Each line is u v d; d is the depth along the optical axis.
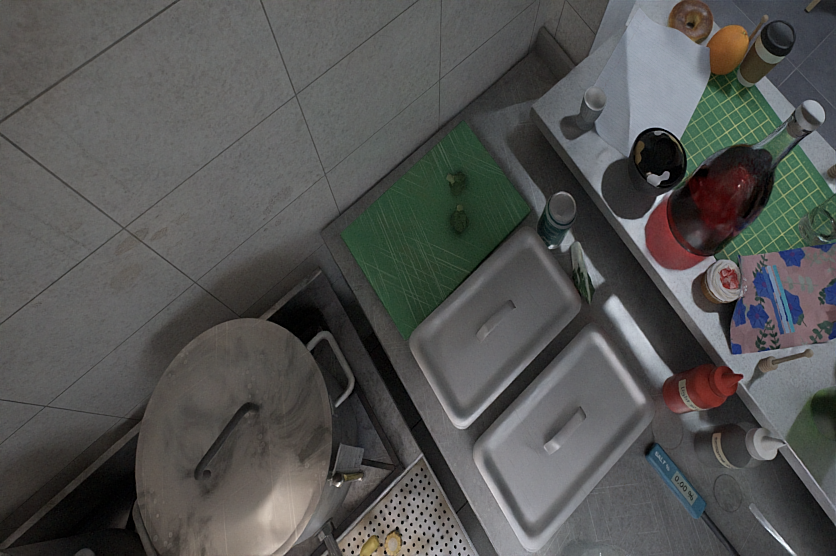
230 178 0.710
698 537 0.832
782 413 0.801
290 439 0.737
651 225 0.898
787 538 0.830
